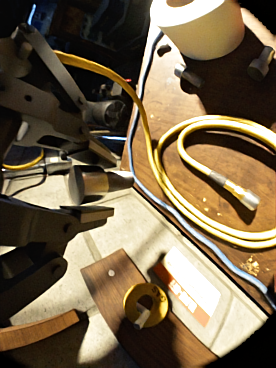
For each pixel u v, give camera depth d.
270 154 0.070
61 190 0.311
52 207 0.249
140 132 0.302
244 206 0.111
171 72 0.177
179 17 0.053
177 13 0.050
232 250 0.120
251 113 0.083
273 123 0.057
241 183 0.116
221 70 0.097
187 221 0.212
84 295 0.110
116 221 0.254
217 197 0.154
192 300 0.099
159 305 0.071
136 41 0.727
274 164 0.066
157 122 0.247
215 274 0.137
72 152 0.066
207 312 0.071
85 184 0.062
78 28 0.725
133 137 0.330
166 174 0.251
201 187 0.181
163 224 0.268
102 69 0.129
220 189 0.149
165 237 0.228
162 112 0.228
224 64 0.087
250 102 0.079
